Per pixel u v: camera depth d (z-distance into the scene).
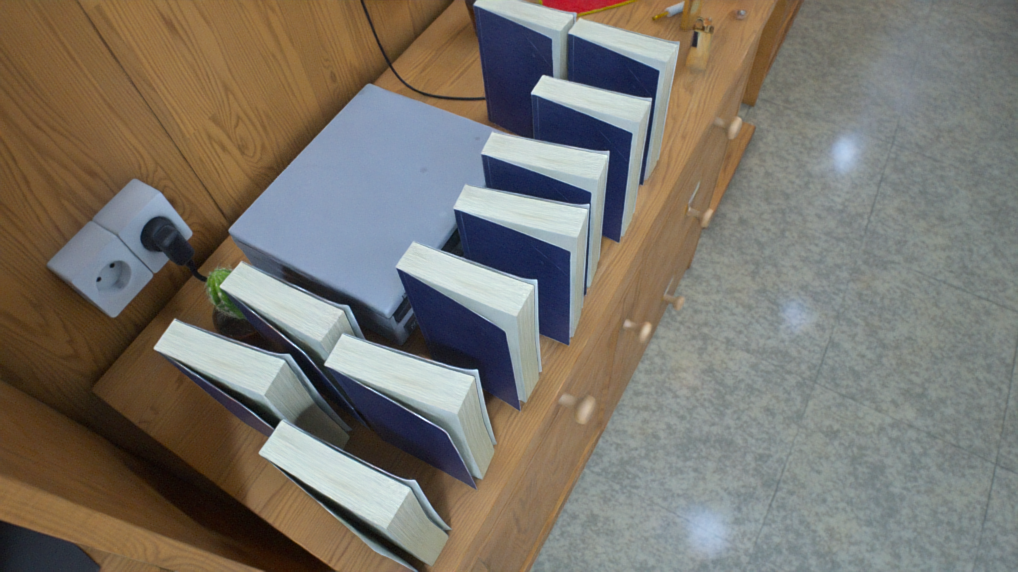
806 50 2.132
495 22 0.691
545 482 1.002
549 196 0.575
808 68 2.083
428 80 0.897
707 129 0.828
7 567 0.440
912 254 1.671
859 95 2.001
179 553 0.443
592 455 1.457
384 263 0.637
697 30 0.819
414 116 0.745
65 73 0.533
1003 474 1.346
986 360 1.493
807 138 1.917
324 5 0.777
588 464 1.447
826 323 1.584
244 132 0.750
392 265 0.635
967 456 1.376
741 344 1.573
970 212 1.728
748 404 1.490
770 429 1.454
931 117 1.931
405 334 0.662
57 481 0.355
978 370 1.481
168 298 0.748
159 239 0.624
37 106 0.522
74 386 0.673
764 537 1.330
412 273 0.508
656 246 0.956
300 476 0.428
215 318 0.645
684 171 0.792
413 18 0.948
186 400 0.661
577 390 0.846
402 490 0.418
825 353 1.542
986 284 1.603
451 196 0.676
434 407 0.450
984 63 2.049
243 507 1.078
